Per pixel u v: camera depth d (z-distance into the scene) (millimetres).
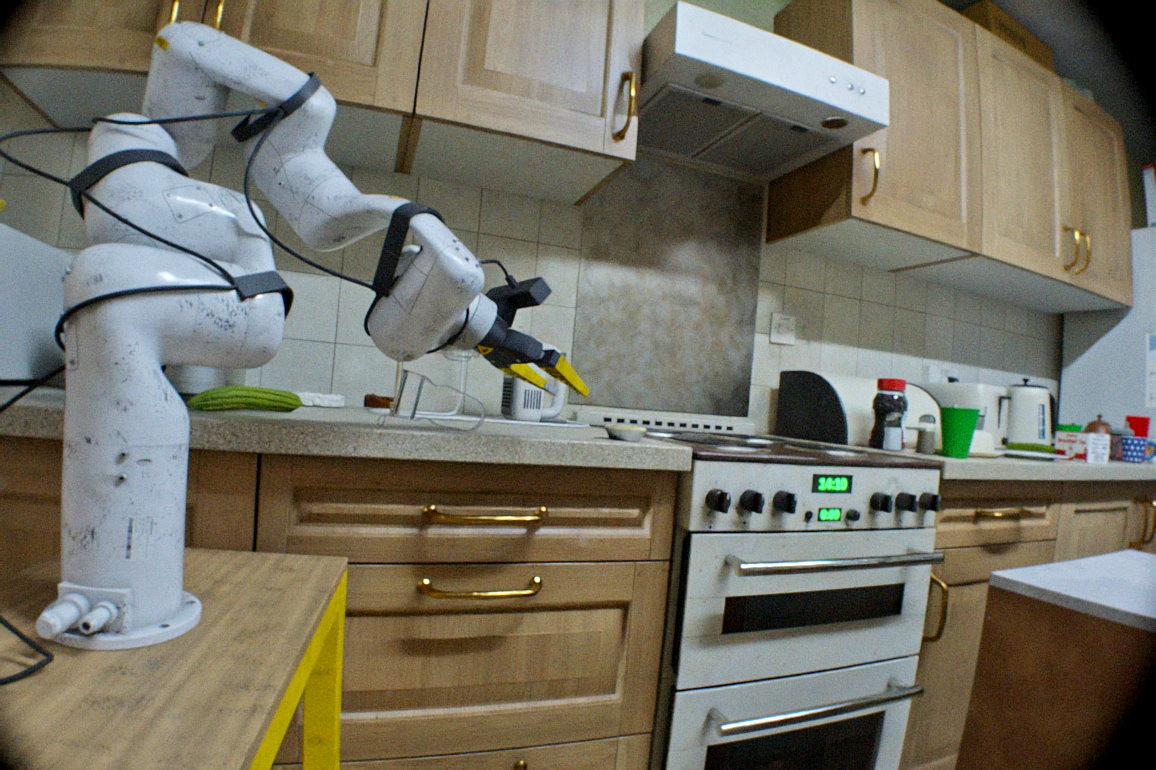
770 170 1516
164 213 472
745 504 889
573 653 853
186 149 596
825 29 1419
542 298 724
